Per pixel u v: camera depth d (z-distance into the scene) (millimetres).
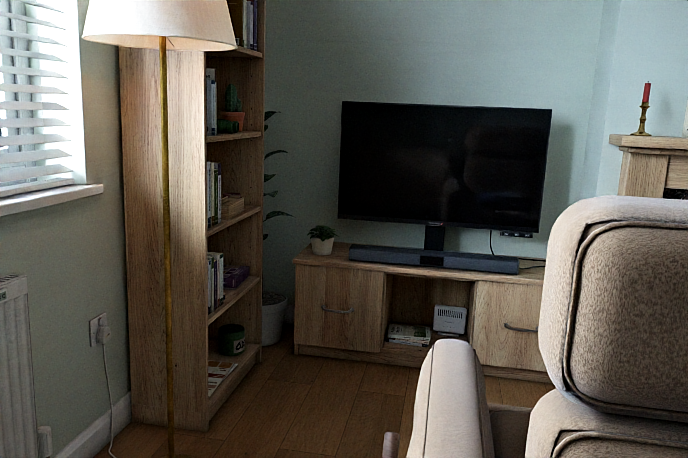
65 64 1686
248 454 1916
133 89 1843
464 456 884
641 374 580
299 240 2999
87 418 1848
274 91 2875
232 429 2059
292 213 2978
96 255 1828
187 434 2017
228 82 2378
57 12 1661
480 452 913
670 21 2240
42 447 1543
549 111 2500
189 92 1811
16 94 1672
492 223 2634
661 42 2259
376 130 2649
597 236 591
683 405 588
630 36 2274
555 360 629
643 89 2302
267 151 2940
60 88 1704
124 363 2042
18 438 1441
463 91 2713
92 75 1739
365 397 2325
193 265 1922
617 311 579
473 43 2665
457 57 2689
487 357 2514
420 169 2646
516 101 2679
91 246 1799
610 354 587
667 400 586
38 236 1561
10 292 1371
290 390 2358
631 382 585
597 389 606
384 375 2525
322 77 2819
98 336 1839
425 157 2632
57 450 1711
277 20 2806
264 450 1941
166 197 1603
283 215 2989
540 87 2649
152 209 1910
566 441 633
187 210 1888
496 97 2691
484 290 2461
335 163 2888
